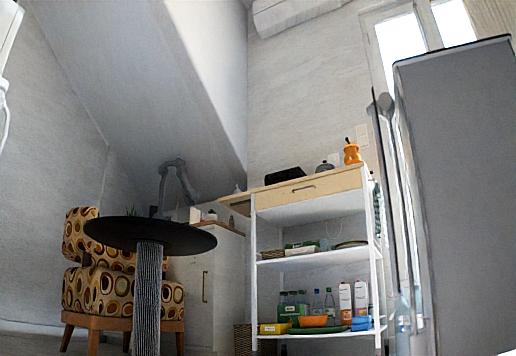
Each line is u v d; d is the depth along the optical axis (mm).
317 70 2446
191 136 2448
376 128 1090
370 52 2301
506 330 620
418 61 937
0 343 1297
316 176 1687
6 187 1816
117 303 1433
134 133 2588
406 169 1214
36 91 2126
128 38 2095
